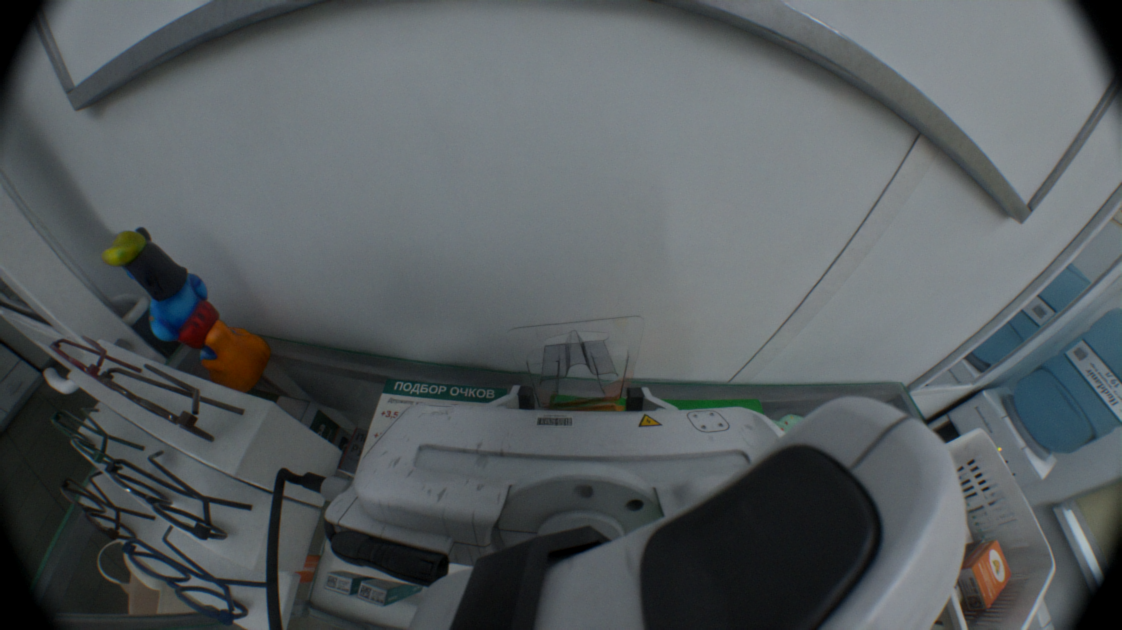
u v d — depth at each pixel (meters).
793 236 0.171
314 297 0.230
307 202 0.159
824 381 0.327
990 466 0.149
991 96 0.060
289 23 0.081
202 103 0.096
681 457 0.107
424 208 0.168
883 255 0.171
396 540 0.076
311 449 0.168
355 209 0.166
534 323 0.247
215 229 0.167
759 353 0.271
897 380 0.343
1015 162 0.077
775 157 0.134
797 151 0.129
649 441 0.117
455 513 0.079
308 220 0.170
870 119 0.105
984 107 0.067
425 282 0.215
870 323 0.235
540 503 0.084
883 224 0.150
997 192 0.094
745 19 0.078
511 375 0.298
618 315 0.236
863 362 0.293
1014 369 0.377
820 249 0.176
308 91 0.109
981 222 0.127
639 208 0.166
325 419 0.344
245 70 0.091
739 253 0.185
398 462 0.099
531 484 0.084
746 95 0.113
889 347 0.268
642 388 0.187
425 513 0.079
